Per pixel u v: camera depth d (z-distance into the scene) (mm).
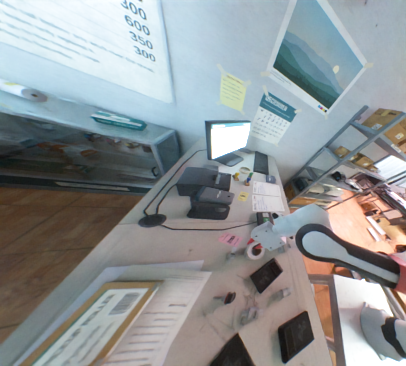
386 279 201
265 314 354
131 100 718
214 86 725
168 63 611
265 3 515
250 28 564
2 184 765
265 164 1035
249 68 682
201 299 320
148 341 242
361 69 769
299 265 513
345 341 439
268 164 1099
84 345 197
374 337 461
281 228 360
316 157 1399
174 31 538
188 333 274
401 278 192
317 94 852
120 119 664
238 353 277
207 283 347
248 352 284
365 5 562
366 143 876
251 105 847
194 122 882
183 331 273
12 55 523
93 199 941
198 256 384
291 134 1110
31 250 664
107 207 943
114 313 228
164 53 583
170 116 823
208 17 522
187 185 447
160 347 243
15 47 505
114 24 497
